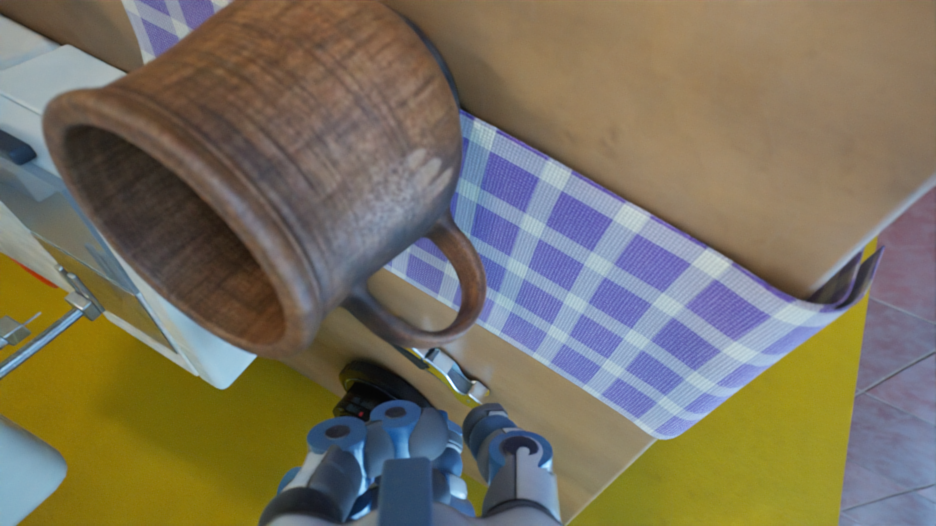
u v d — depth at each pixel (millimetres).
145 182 174
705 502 554
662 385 250
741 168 161
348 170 141
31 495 295
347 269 149
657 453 579
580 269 223
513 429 241
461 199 230
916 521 1437
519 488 202
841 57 129
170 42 257
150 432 549
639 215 188
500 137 195
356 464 206
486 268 256
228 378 389
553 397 315
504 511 178
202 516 509
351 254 148
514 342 292
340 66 142
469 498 537
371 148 145
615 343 246
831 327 692
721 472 573
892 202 146
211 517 509
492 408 260
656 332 227
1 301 618
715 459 581
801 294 181
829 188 152
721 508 552
